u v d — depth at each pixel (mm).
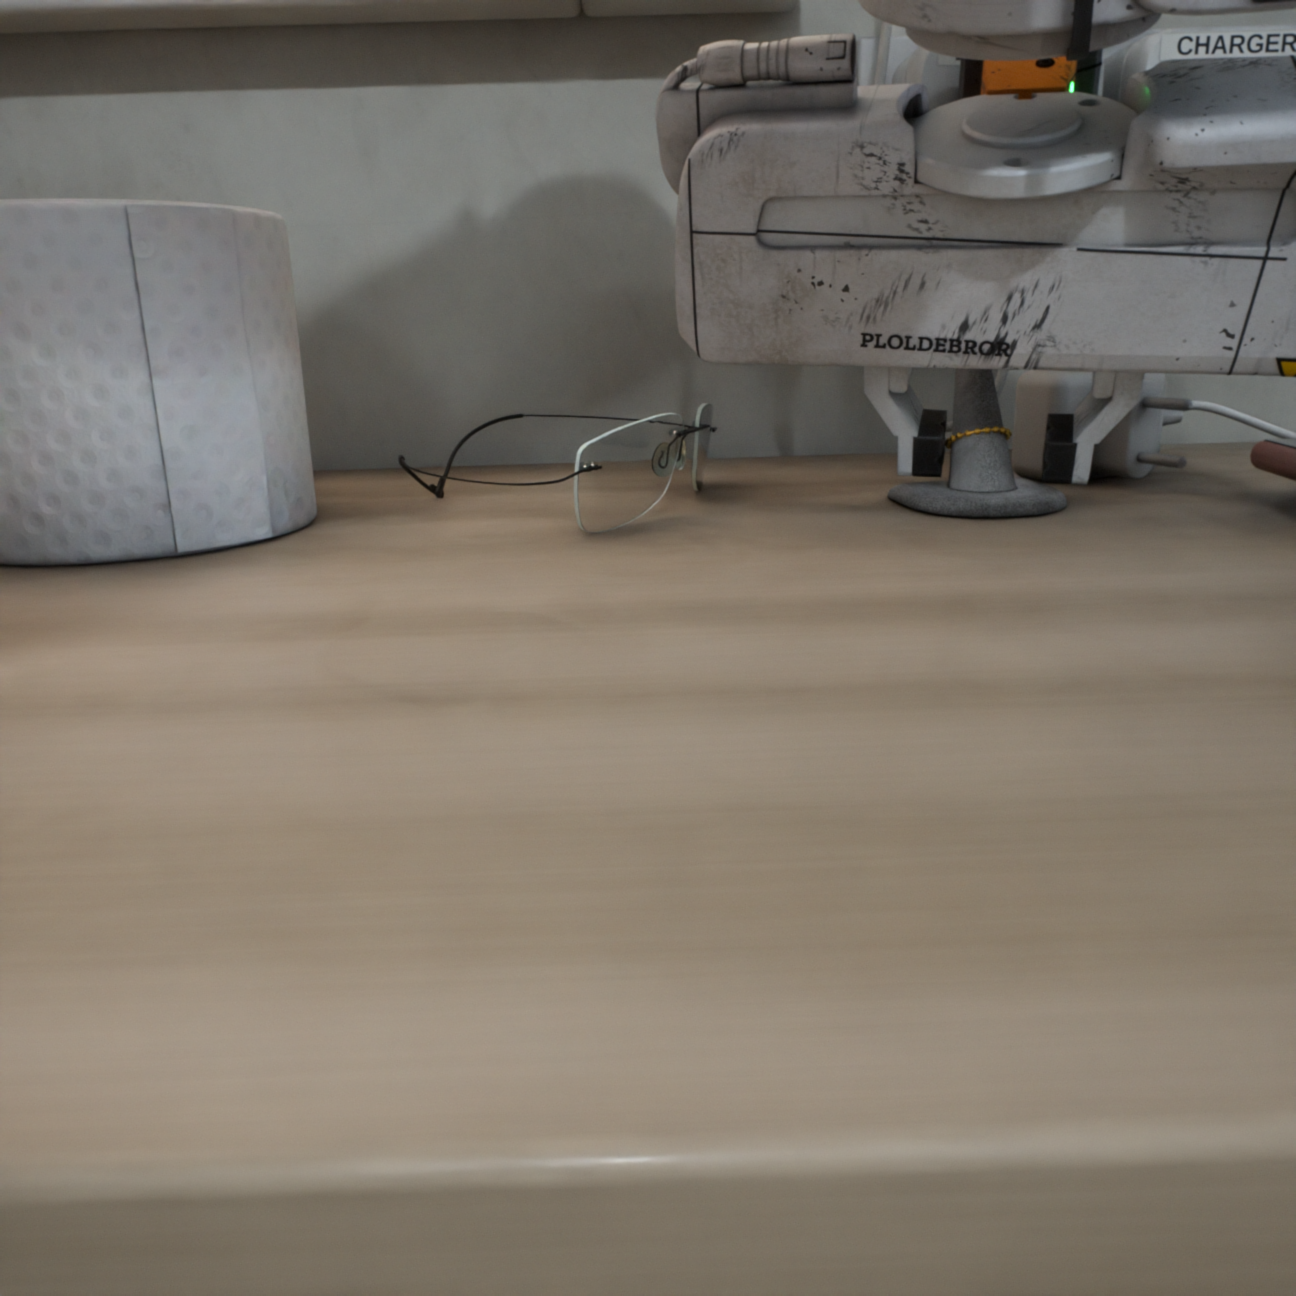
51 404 315
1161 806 154
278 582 301
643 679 213
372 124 489
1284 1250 97
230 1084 103
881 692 202
